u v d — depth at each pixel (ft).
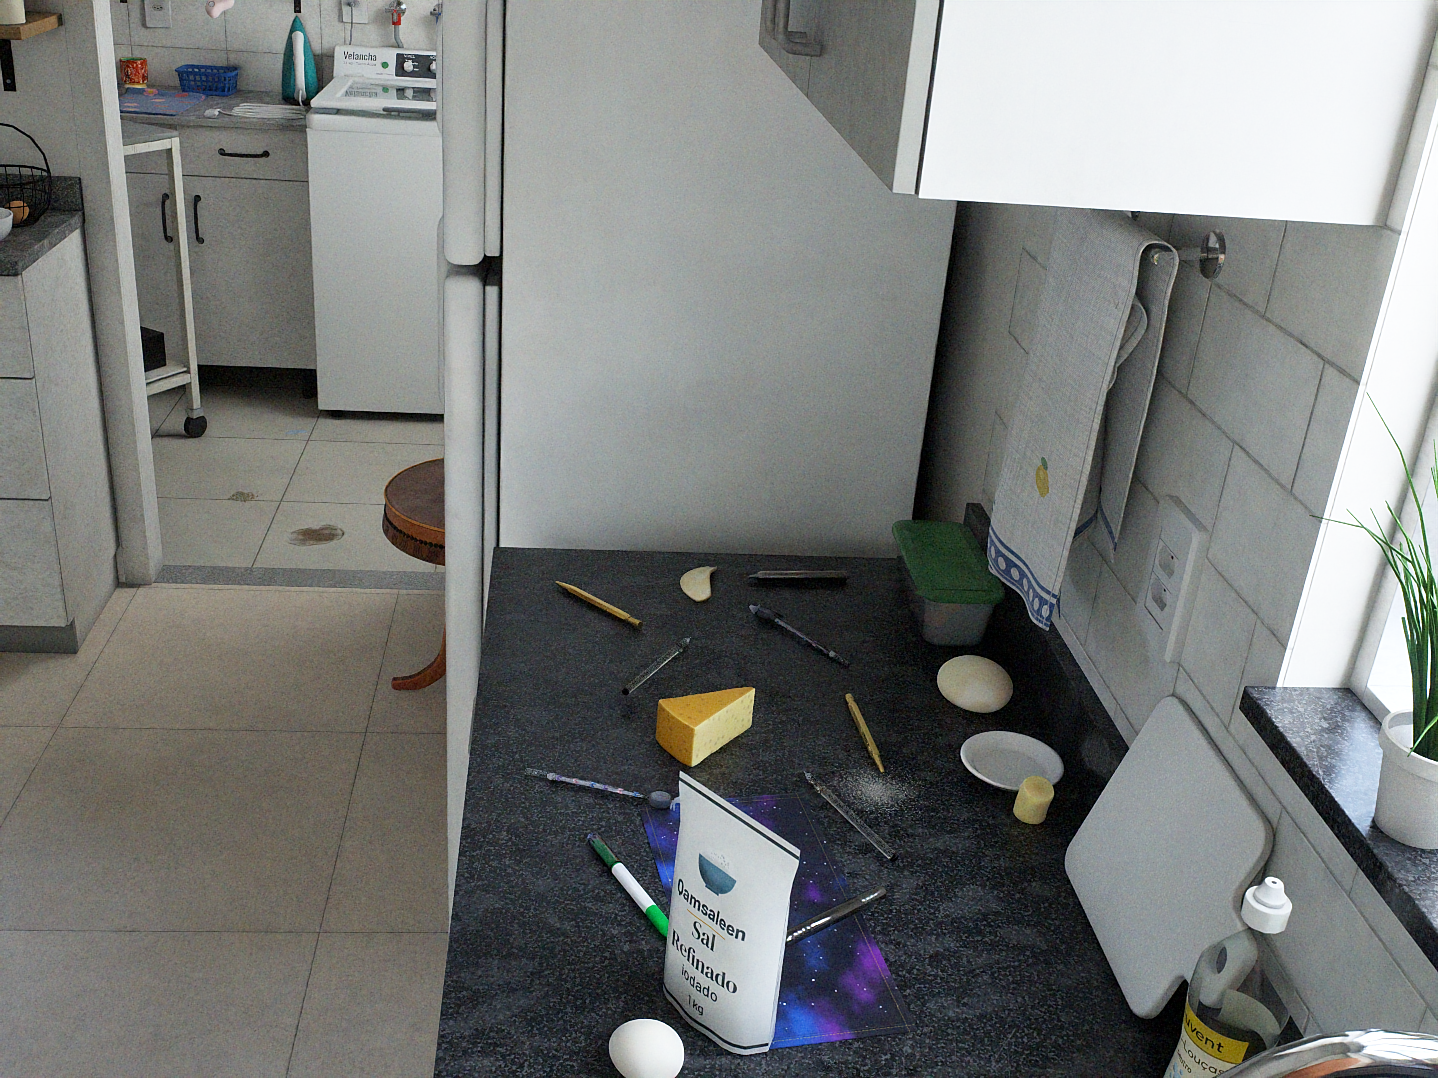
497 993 3.579
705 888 3.370
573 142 5.589
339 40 15.333
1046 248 5.189
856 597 5.652
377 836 8.816
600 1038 3.469
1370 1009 3.006
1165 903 3.674
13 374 9.283
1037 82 2.847
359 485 13.462
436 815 9.049
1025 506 4.471
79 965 7.641
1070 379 4.166
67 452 10.018
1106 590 4.535
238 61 15.337
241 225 14.348
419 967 7.827
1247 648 3.598
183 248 13.393
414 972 7.790
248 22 15.177
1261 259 3.580
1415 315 3.060
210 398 15.180
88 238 10.234
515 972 3.650
